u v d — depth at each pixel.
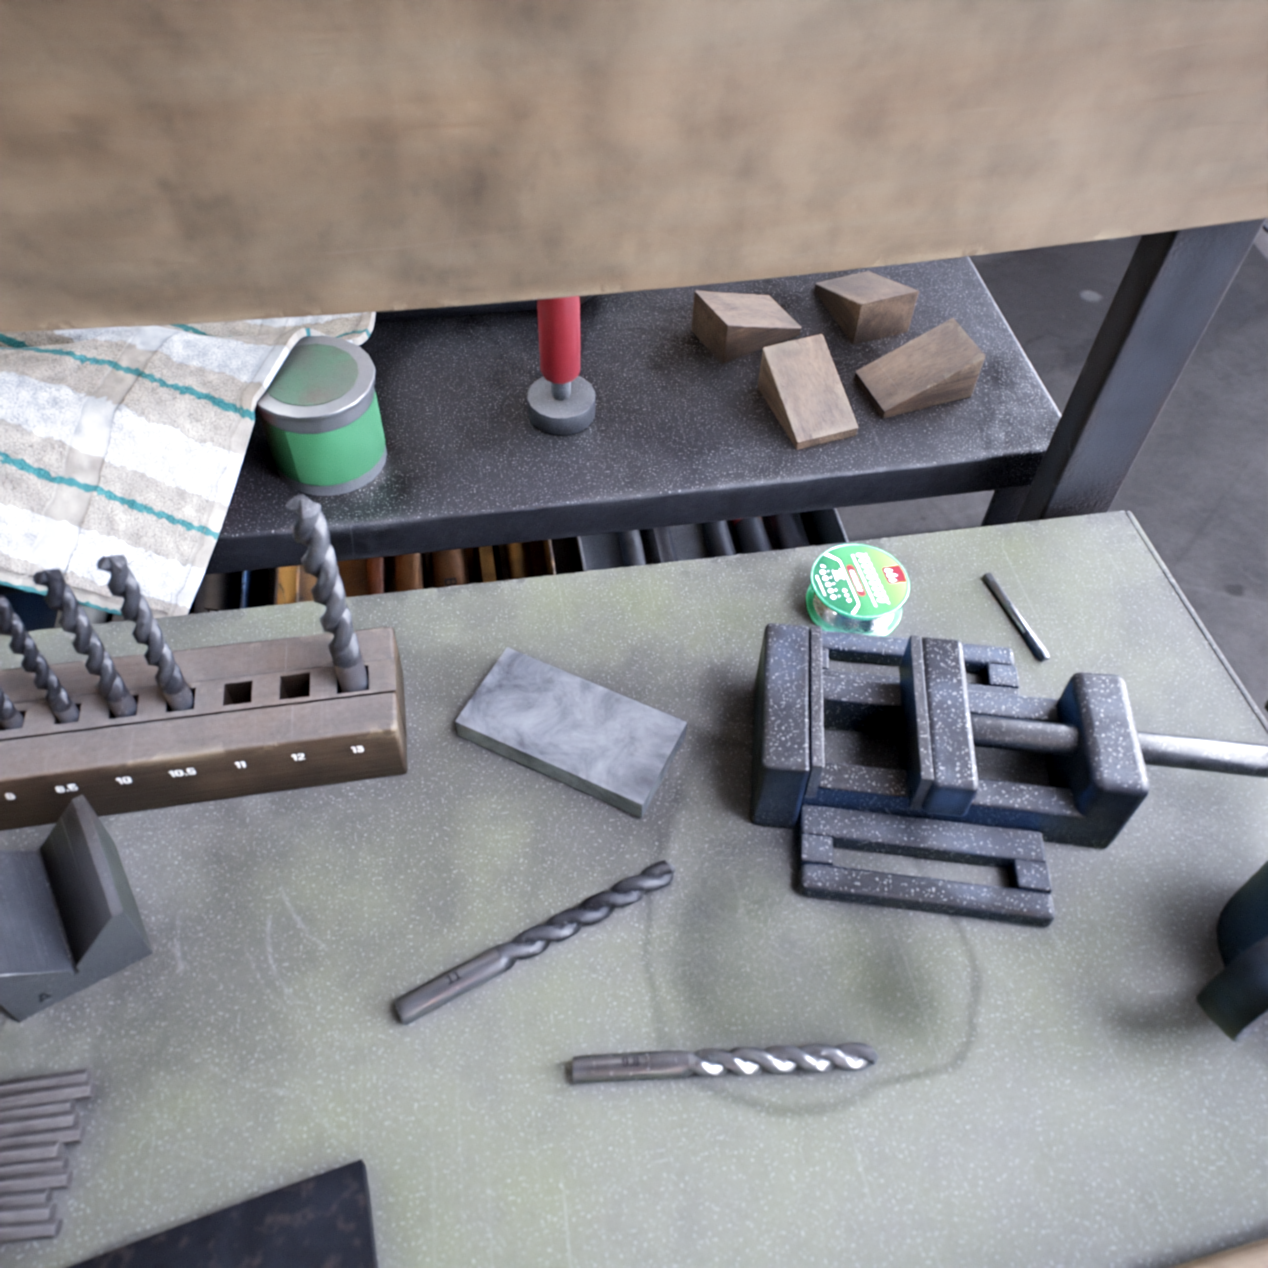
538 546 1.143
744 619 0.600
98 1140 0.444
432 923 0.494
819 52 0.428
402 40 0.403
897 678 0.563
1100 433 0.620
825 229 0.484
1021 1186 0.436
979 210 0.490
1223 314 2.144
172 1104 0.450
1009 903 0.491
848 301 0.735
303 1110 0.448
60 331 0.679
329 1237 0.414
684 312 0.764
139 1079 0.456
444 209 0.451
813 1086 0.454
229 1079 0.456
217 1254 0.411
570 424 0.681
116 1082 0.456
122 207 0.434
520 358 0.733
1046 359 2.072
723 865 0.511
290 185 0.436
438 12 0.398
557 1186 0.432
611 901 0.489
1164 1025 0.473
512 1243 0.421
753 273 0.495
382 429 0.663
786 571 0.621
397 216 0.450
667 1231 0.424
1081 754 0.499
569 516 0.661
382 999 0.474
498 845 0.517
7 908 0.466
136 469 0.610
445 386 0.715
